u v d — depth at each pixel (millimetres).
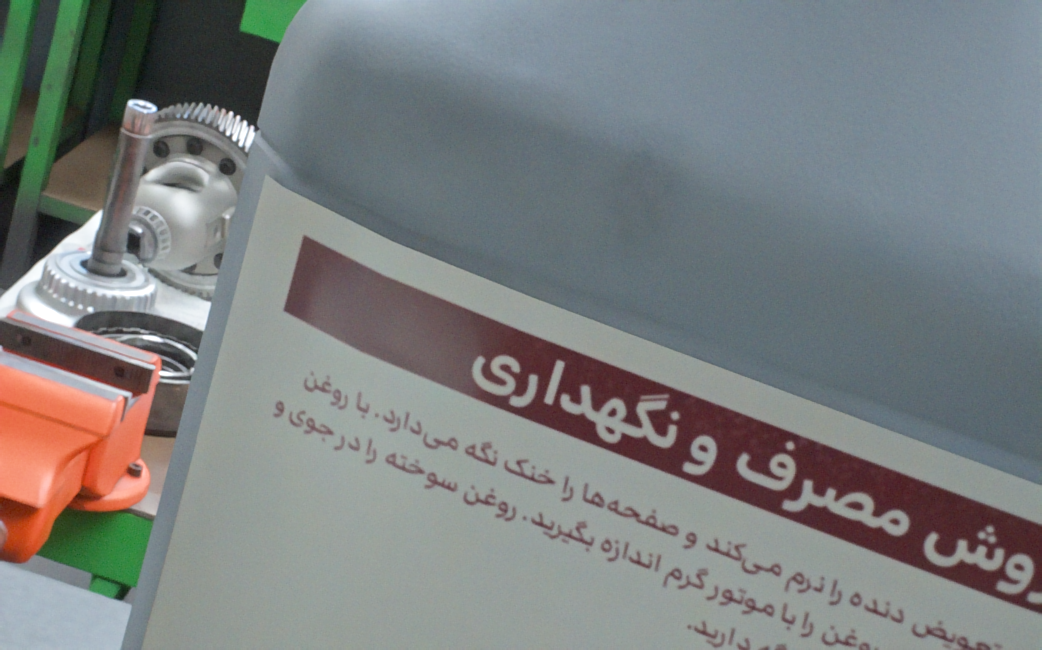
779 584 368
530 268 366
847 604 366
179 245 2871
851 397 358
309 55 378
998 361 350
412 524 382
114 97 5551
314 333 382
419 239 370
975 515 357
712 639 373
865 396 357
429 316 373
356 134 372
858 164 354
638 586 374
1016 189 351
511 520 377
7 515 2211
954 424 354
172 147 2943
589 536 374
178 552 404
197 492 399
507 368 370
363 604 388
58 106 4964
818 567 365
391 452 380
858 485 360
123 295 2756
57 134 5012
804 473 362
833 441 360
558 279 365
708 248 357
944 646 364
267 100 389
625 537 372
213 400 396
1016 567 358
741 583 369
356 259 376
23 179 5023
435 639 386
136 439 2499
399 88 368
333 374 381
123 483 2452
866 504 361
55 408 2218
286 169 382
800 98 357
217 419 395
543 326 367
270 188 383
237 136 2908
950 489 357
